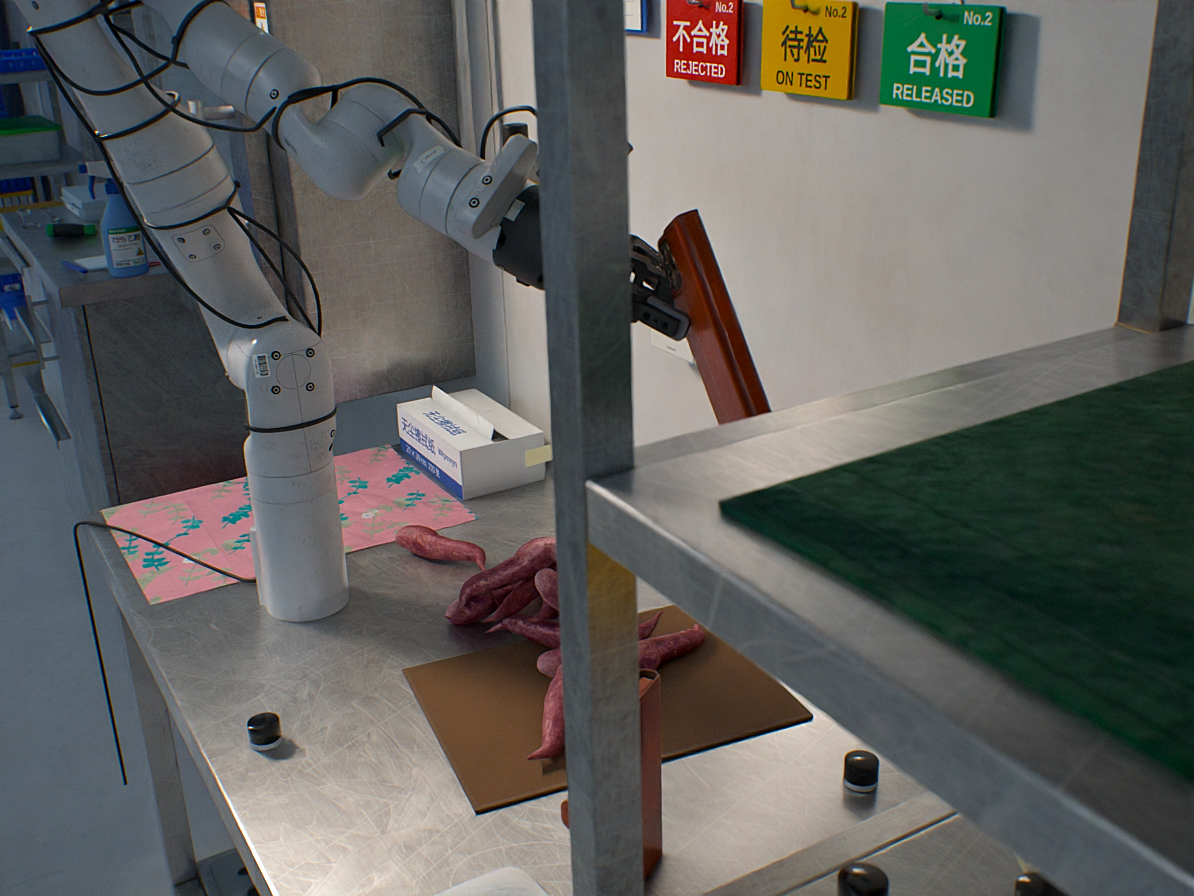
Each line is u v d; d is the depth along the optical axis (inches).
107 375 98.17
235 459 105.58
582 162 20.99
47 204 181.44
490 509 64.31
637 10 52.34
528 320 68.92
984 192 38.93
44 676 110.19
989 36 36.61
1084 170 35.59
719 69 48.05
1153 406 25.08
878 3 41.12
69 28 42.93
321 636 52.97
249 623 54.19
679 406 57.16
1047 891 28.10
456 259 73.76
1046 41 35.77
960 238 40.19
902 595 18.28
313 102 43.28
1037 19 35.88
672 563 20.80
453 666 50.20
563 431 23.20
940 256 41.11
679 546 20.49
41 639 116.19
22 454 159.70
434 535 59.09
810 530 20.36
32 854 88.35
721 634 19.92
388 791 43.11
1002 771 14.97
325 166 41.04
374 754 45.11
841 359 46.56
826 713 17.88
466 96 65.68
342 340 71.71
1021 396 26.29
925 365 42.79
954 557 19.33
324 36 66.00
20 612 121.12
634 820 26.37
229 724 47.15
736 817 41.27
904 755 16.53
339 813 42.10
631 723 25.48
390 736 46.11
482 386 76.42
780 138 46.91
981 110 37.40
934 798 32.83
